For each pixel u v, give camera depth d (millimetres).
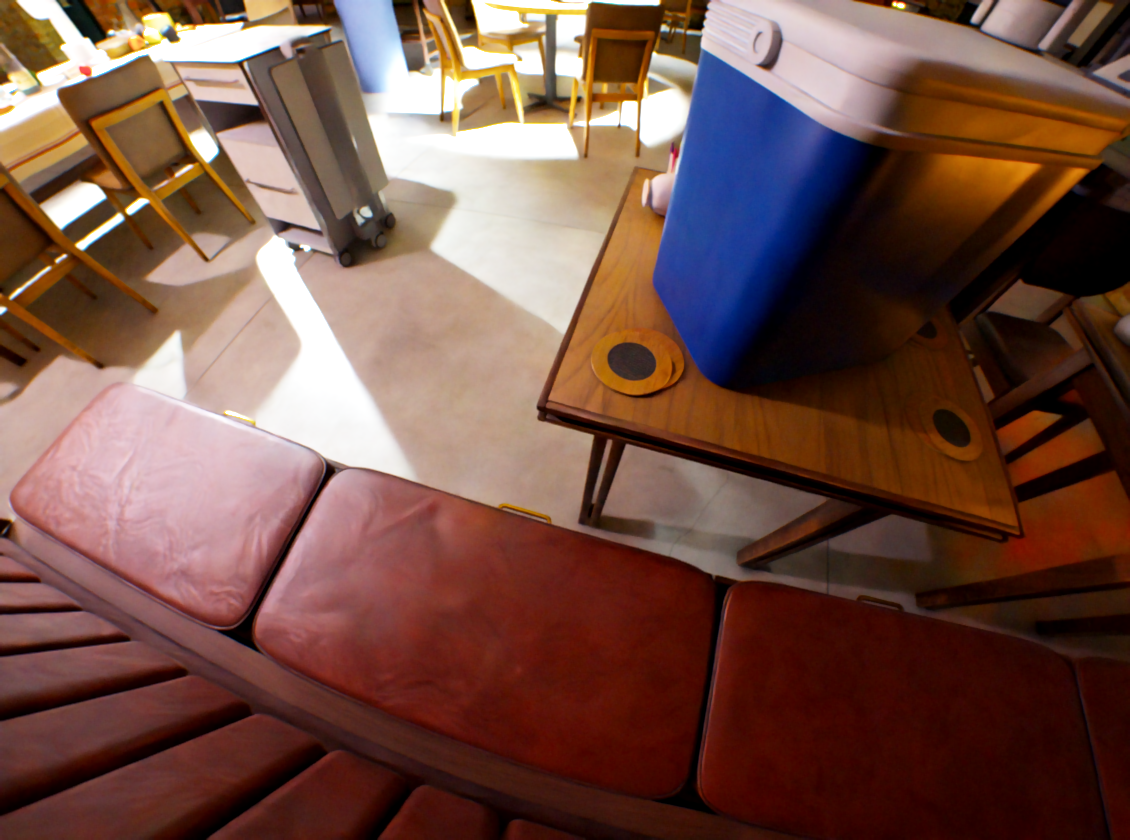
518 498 1204
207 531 654
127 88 1192
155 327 1513
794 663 593
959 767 508
